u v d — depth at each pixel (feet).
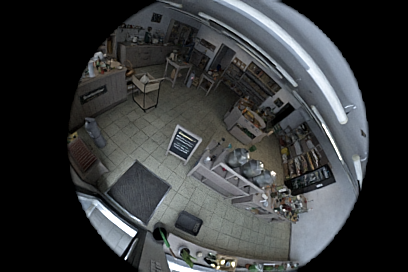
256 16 1.173
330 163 9.246
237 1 1.063
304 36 1.281
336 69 1.215
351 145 3.056
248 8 1.109
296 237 7.511
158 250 2.397
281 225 8.547
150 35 8.247
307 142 13.404
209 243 5.027
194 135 5.560
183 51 15.635
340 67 1.048
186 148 6.200
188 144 6.002
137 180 5.009
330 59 1.162
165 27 9.650
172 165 6.697
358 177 2.083
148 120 7.421
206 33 15.231
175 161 6.965
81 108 3.559
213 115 12.455
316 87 3.302
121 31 5.573
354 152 2.989
